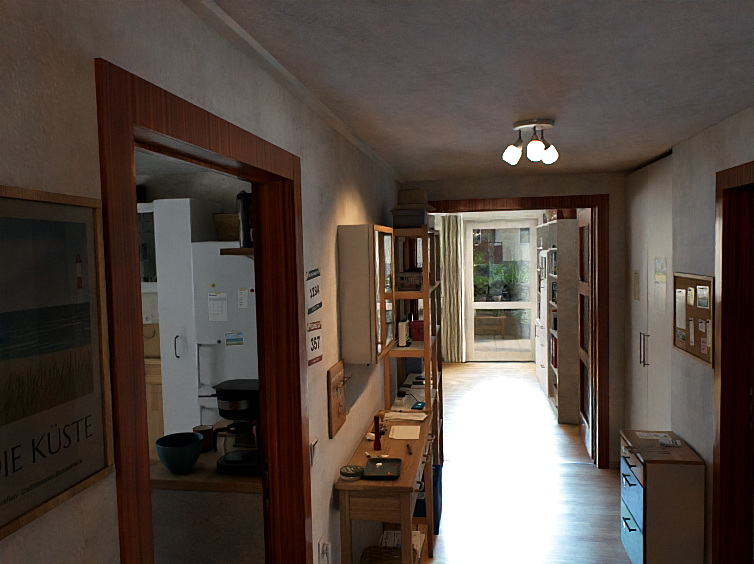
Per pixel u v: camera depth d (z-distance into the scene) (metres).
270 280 1.965
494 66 1.810
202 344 4.552
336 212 2.579
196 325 4.550
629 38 1.591
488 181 4.759
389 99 2.180
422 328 3.954
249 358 4.497
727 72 1.938
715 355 2.802
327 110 2.271
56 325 0.839
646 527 3.005
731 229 2.697
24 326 0.779
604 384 4.700
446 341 9.005
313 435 2.170
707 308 2.891
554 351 6.243
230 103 1.474
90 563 0.921
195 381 4.653
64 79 0.878
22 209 0.779
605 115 2.547
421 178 4.711
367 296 2.595
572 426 5.858
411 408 3.700
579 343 5.494
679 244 3.312
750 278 2.687
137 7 1.072
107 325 0.971
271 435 1.995
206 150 1.328
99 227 0.927
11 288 0.758
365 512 2.408
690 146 3.121
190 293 4.614
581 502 4.136
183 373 4.666
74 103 0.899
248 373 4.506
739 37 1.605
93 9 0.947
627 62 1.803
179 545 2.310
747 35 1.590
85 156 0.923
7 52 0.771
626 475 3.247
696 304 3.038
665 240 3.631
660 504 2.977
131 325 1.018
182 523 2.302
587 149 3.460
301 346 1.997
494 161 3.859
